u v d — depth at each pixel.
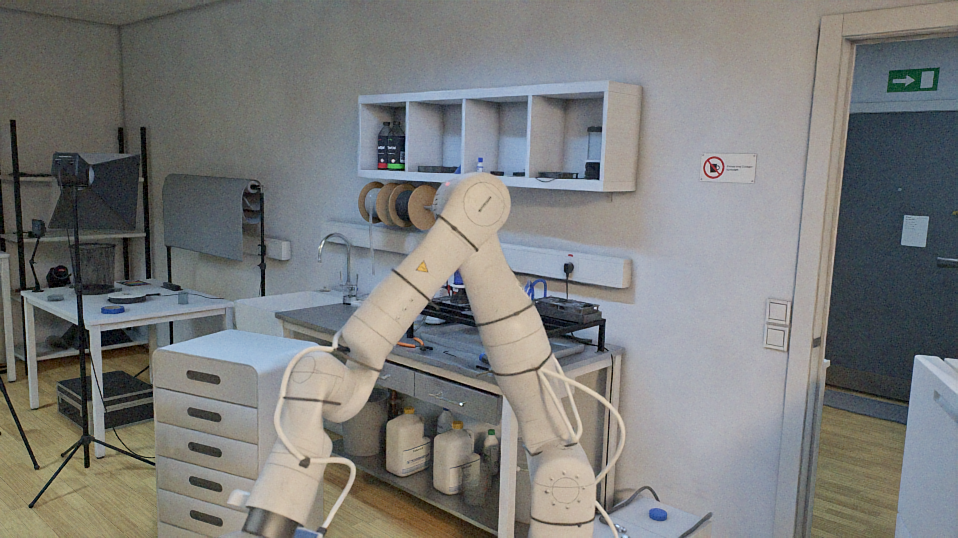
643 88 2.800
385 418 3.534
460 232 0.976
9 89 5.444
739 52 2.539
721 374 2.684
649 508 2.657
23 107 5.521
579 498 1.049
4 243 5.491
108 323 3.874
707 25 2.609
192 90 5.218
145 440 4.185
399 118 3.748
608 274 2.906
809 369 2.470
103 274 4.475
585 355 2.799
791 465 2.528
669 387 2.833
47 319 5.808
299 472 0.881
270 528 0.850
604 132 2.666
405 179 3.421
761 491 2.621
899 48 5.110
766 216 2.523
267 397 2.678
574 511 1.052
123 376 4.694
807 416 2.494
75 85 5.755
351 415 0.966
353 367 0.991
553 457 1.055
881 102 5.200
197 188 4.726
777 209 2.496
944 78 4.948
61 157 3.397
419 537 3.194
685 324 2.764
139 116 5.842
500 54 3.266
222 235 4.542
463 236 0.978
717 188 2.634
